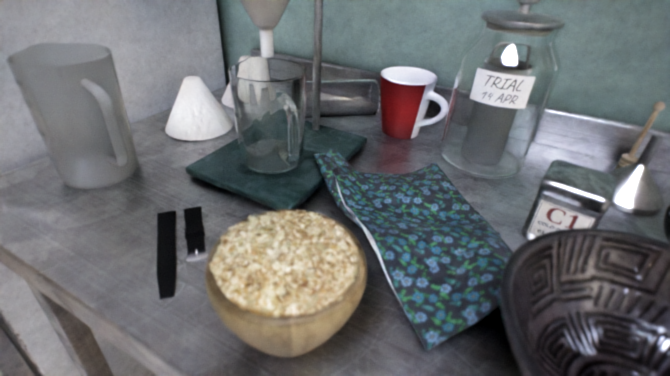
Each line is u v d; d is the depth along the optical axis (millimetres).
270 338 236
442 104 572
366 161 562
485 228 394
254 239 275
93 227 416
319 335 245
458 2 612
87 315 344
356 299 256
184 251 390
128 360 916
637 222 464
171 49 758
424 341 301
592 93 580
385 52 711
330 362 296
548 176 392
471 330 325
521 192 509
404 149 599
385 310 339
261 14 403
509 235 433
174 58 771
